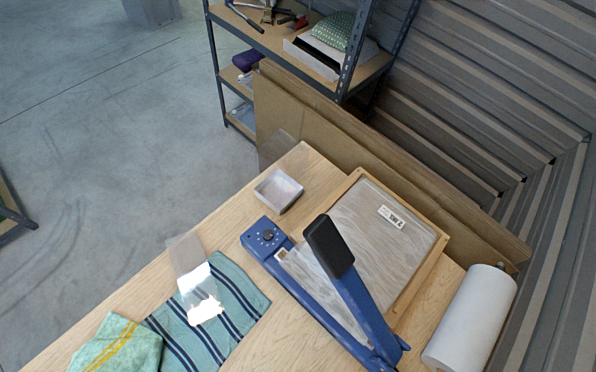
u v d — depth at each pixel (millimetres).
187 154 1907
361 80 1106
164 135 1973
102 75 2244
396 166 776
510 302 551
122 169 1796
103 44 2465
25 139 1843
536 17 804
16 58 2278
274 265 631
